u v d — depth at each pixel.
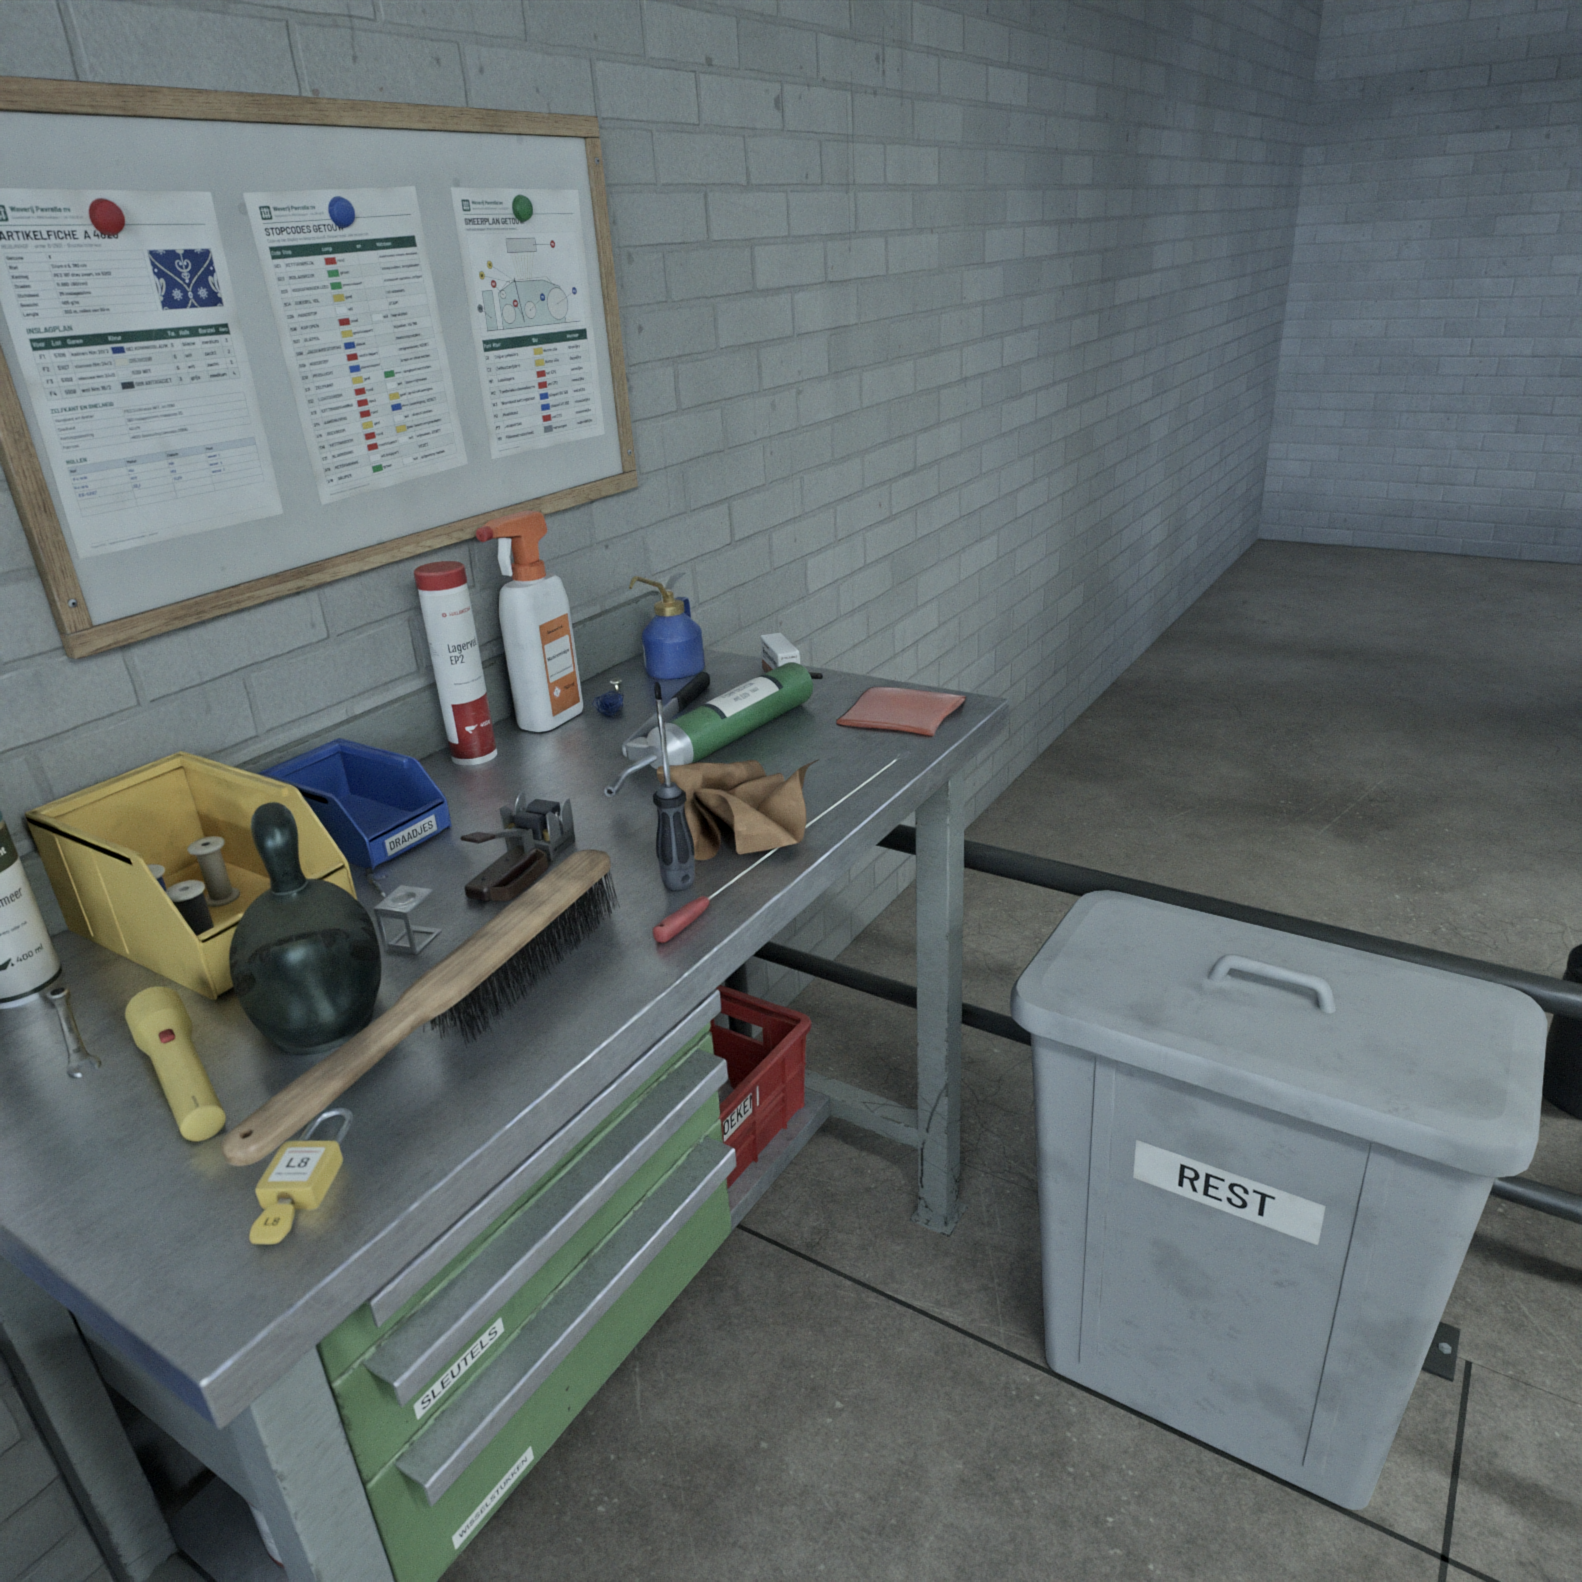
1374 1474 1.350
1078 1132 1.351
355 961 0.866
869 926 2.619
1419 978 1.285
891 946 2.542
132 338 1.032
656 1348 1.650
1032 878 1.615
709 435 1.785
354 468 1.249
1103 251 3.054
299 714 1.267
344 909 0.908
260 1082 0.863
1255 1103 1.171
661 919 1.040
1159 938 1.383
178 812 1.145
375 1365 0.806
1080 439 3.180
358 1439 0.819
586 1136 0.979
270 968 0.823
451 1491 0.918
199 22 1.042
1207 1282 1.346
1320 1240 1.230
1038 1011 1.280
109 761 1.101
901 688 1.500
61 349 0.985
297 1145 0.773
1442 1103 1.106
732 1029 2.102
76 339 0.994
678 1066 1.080
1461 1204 1.120
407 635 1.370
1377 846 2.821
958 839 1.541
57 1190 0.772
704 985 0.989
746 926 1.029
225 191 1.077
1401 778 3.145
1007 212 2.520
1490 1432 1.473
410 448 1.306
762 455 1.915
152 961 0.999
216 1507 1.284
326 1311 0.697
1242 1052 1.188
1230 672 3.932
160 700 1.132
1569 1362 1.554
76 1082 0.874
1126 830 2.963
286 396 1.167
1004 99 2.406
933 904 1.569
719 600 1.891
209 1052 0.899
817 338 1.986
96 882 0.998
